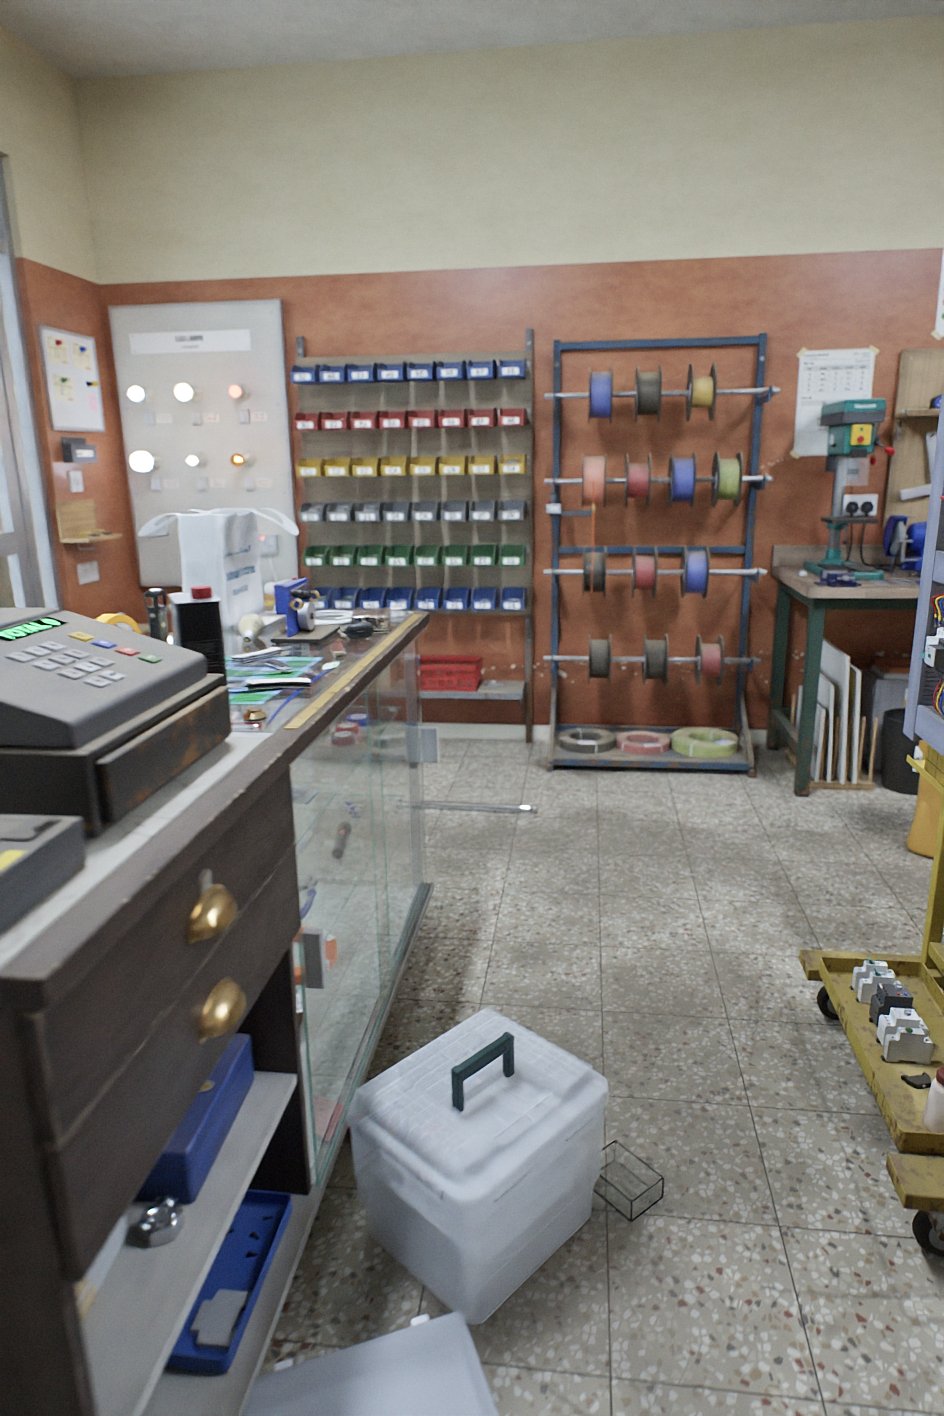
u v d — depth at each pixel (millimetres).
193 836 947
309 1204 1457
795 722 4069
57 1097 727
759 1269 1462
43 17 3220
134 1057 852
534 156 3596
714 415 3768
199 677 1206
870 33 3346
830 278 3578
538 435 3879
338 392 3893
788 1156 1698
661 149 3533
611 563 3985
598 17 3285
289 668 1668
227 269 3860
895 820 3253
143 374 3981
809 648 3337
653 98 3490
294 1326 1378
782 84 3424
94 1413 825
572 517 3953
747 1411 1245
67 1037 740
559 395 3593
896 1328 1360
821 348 3649
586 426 3844
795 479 3794
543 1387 1282
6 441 3397
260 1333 1242
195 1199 1167
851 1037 1772
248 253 3831
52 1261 763
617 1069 1948
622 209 3606
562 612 4071
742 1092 1871
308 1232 1418
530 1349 1337
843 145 3452
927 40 3330
